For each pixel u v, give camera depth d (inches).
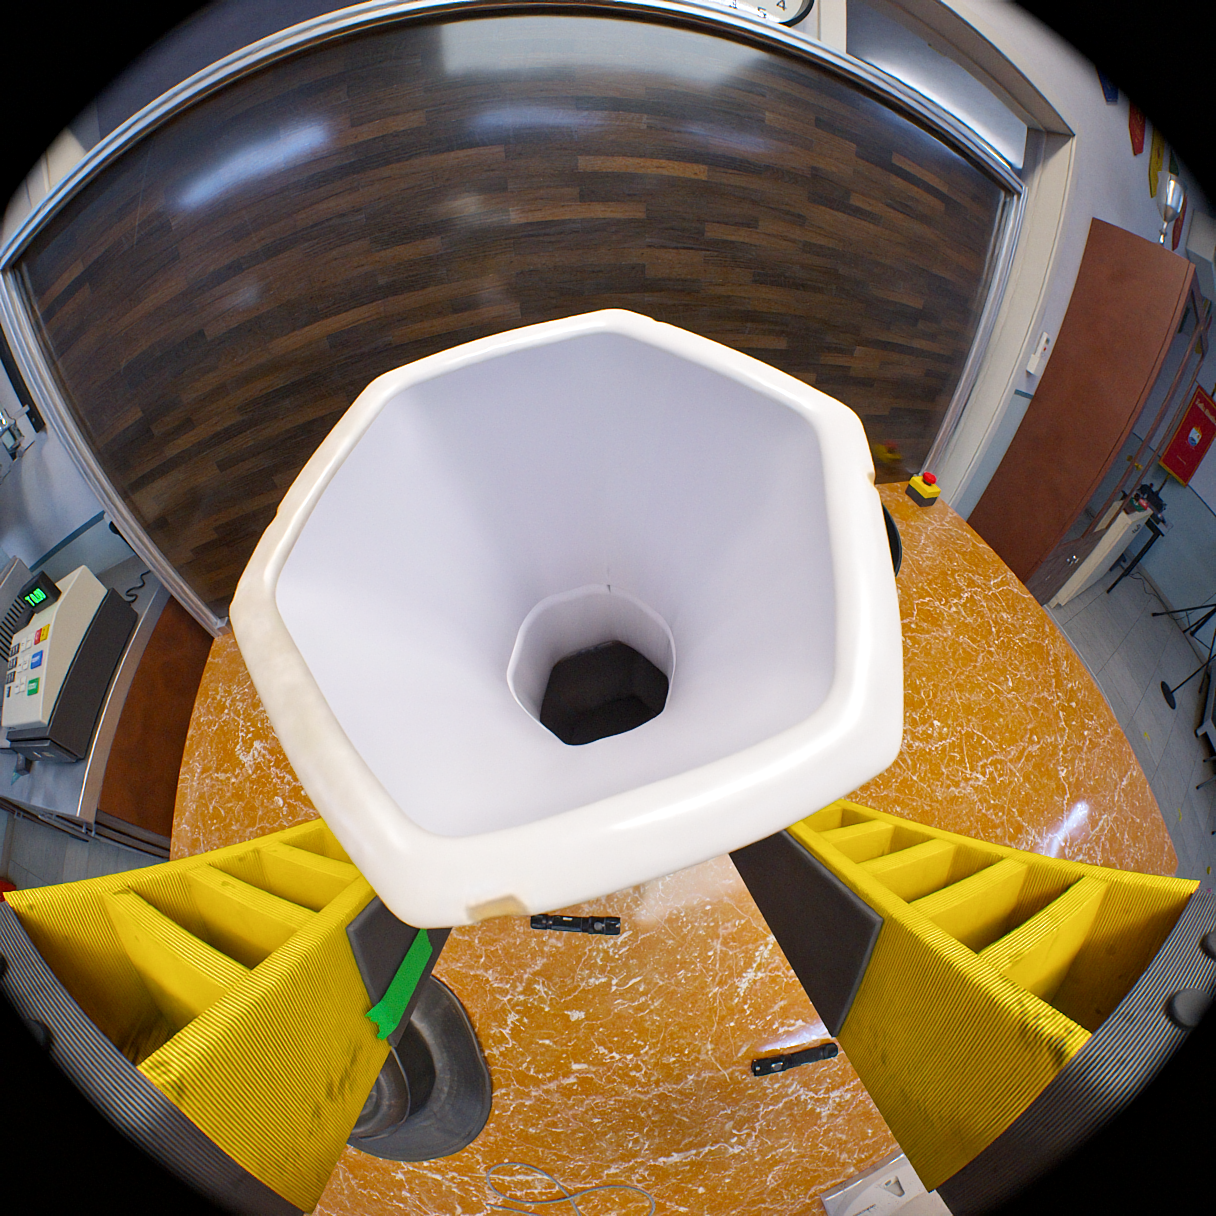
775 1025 10.48
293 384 15.72
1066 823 13.04
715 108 9.92
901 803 16.71
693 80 8.54
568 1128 7.41
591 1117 7.88
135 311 7.65
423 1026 10.29
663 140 11.39
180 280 8.30
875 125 9.64
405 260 13.47
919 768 17.80
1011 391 30.31
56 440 10.15
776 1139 6.13
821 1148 5.14
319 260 11.65
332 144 7.41
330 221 10.42
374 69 5.05
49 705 8.55
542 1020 11.24
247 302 11.31
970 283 18.70
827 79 7.61
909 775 17.64
